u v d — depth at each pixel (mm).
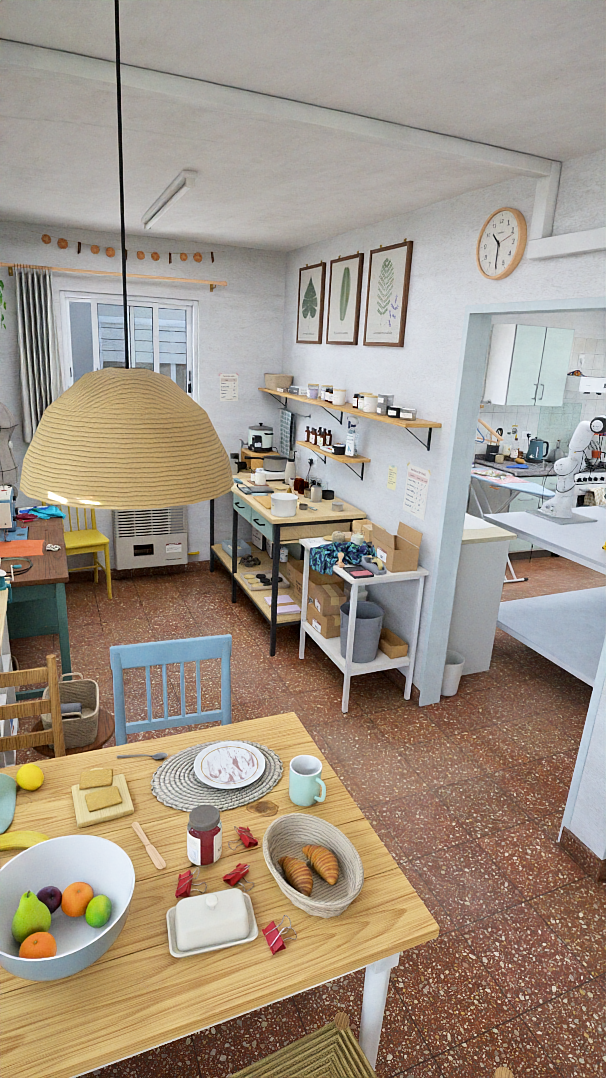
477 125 1855
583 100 1626
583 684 3602
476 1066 1612
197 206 3184
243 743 1683
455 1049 1651
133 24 1357
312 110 1766
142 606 4345
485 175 2365
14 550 3130
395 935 1175
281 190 2771
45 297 3998
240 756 1649
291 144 2130
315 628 3543
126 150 2287
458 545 3054
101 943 1021
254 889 1260
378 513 3569
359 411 3292
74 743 2367
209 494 998
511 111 1732
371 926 1191
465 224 2657
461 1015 1740
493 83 1560
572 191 2115
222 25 1345
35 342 4000
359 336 3622
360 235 3520
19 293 3855
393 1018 1724
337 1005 1752
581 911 2096
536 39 1328
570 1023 1730
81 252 4046
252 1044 1639
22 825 1391
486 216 2530
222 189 2806
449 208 2750
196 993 1048
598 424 3592
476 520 3721
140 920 1177
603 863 2198
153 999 1033
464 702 3353
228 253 4414
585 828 2274
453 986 1822
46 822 1404
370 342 3459
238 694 3316
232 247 4413
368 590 3755
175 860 1321
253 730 1788
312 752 1704
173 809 1467
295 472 4356
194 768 1573
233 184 2708
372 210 3069
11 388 4129
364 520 3617
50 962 971
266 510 3618
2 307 3964
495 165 2068
